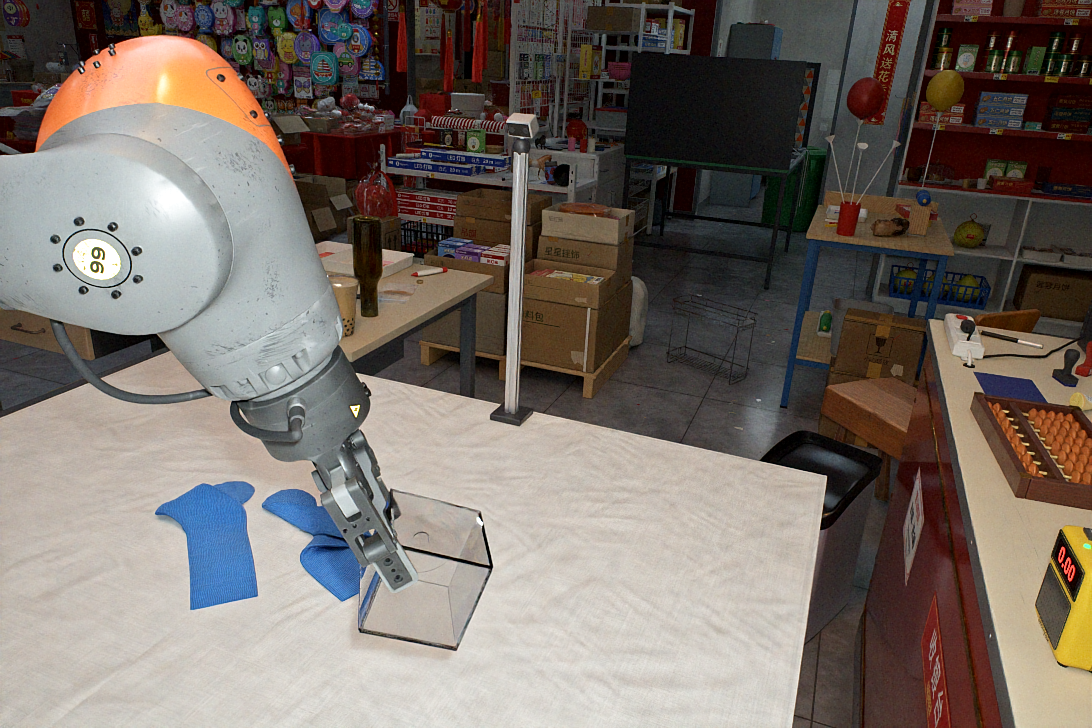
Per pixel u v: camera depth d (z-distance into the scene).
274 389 0.475
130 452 1.236
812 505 1.189
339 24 6.596
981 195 4.659
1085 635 0.736
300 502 1.120
